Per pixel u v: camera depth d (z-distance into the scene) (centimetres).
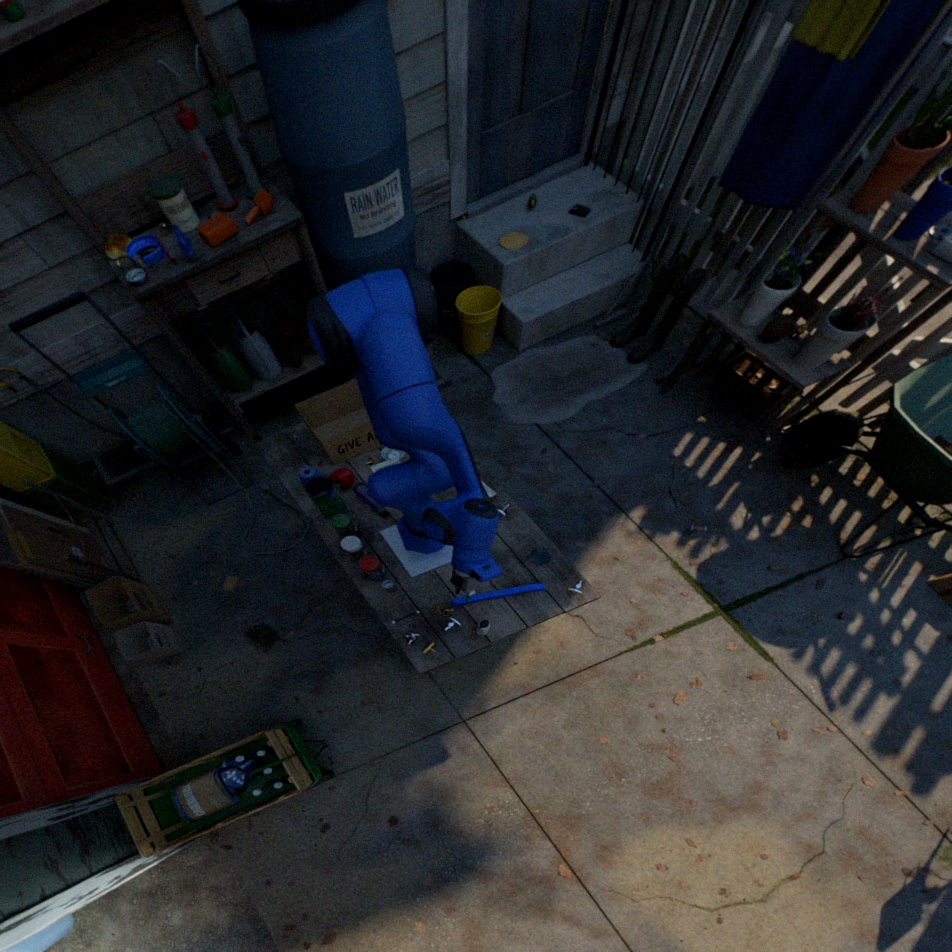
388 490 78.0
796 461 182.2
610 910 159.5
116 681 202.8
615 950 156.5
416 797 177.1
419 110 156.0
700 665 174.6
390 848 174.0
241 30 123.5
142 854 139.5
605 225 190.4
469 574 71.0
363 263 162.3
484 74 155.7
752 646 173.7
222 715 195.8
